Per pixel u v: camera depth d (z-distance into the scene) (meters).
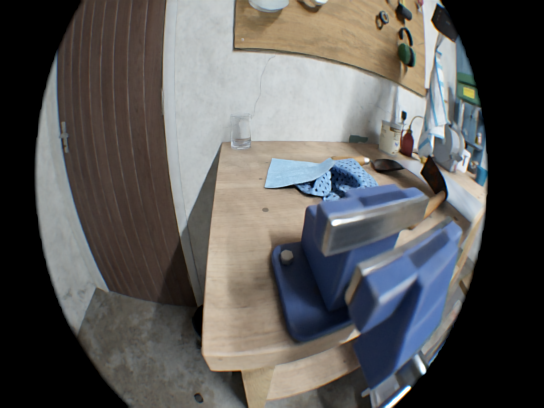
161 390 0.525
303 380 0.524
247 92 0.696
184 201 0.796
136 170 0.714
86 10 0.386
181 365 0.695
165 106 0.647
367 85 0.752
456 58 0.736
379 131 0.841
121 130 0.644
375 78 0.744
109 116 0.610
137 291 0.950
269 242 0.289
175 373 0.642
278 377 0.546
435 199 0.319
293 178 0.445
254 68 0.670
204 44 0.608
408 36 0.635
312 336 0.150
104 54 0.510
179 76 0.630
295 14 0.601
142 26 0.525
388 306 0.067
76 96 0.520
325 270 0.180
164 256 0.881
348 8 0.604
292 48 0.647
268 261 0.256
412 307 0.064
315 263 0.207
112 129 0.631
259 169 0.522
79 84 0.507
